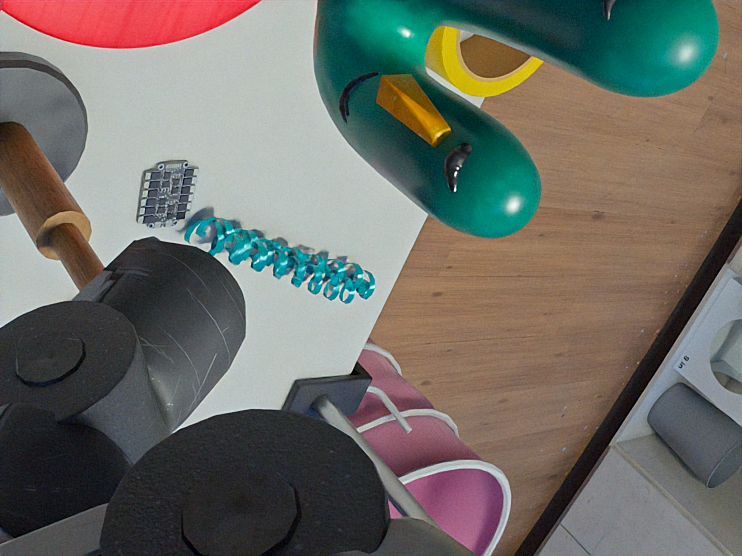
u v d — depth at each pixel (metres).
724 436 2.847
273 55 0.542
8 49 0.445
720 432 2.860
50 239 0.405
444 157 0.260
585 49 0.232
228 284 0.152
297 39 0.545
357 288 0.693
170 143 0.537
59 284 0.549
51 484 0.118
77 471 0.121
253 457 0.079
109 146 0.514
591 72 0.237
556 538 3.172
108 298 0.143
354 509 0.074
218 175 0.571
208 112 0.539
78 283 0.384
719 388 2.820
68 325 0.138
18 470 0.117
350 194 0.648
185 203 0.565
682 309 2.906
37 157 0.434
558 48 0.241
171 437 0.081
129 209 0.547
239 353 0.679
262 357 0.697
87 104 0.490
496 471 1.156
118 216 0.546
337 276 0.664
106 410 0.128
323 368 0.747
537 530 3.316
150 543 0.073
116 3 0.450
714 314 2.833
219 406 0.701
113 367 0.130
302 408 0.749
